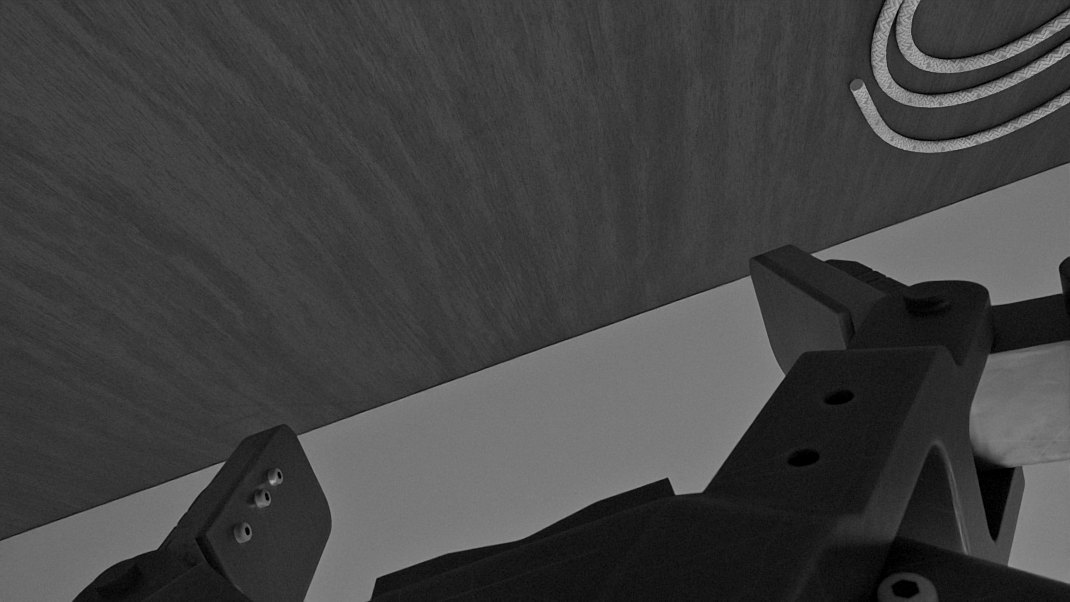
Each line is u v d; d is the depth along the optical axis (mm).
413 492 516
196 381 457
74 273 352
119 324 392
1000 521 79
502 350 532
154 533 543
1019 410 82
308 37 281
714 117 382
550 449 509
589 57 326
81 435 473
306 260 389
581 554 66
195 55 275
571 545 68
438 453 525
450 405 539
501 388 537
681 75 351
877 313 88
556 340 541
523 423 521
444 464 520
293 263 388
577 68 330
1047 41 405
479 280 448
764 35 344
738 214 465
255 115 304
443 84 317
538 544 70
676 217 449
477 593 66
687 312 534
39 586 543
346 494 525
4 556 560
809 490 54
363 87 307
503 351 533
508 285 462
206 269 374
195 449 530
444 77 314
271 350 451
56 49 259
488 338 511
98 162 303
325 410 534
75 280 356
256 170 329
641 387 515
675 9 317
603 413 513
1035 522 430
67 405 441
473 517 499
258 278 391
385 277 420
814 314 103
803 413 63
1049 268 494
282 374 477
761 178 439
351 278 412
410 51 299
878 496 52
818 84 383
